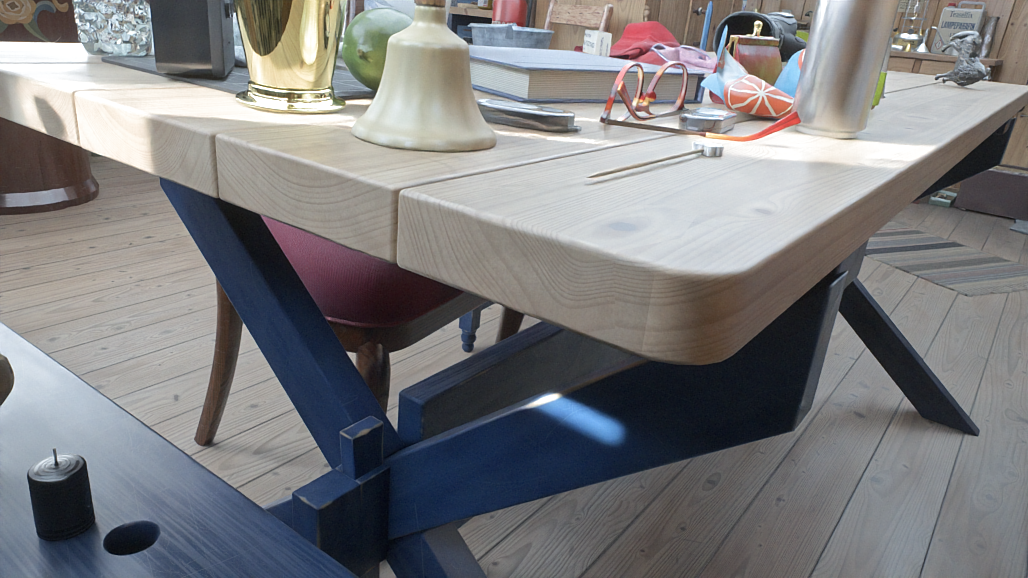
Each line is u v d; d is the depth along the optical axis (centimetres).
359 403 72.4
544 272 26.9
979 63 133.6
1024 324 236.8
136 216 258.8
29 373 70.8
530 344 84.3
